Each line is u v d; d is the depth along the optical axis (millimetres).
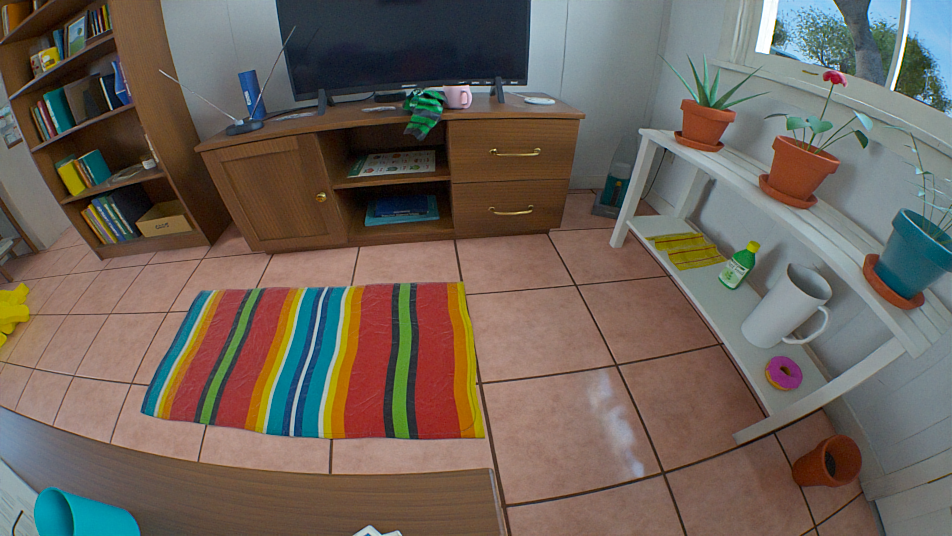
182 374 746
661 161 1313
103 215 1059
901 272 278
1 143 796
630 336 887
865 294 328
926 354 336
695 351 828
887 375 434
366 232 1186
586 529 480
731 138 927
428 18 781
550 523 499
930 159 295
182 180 1057
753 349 656
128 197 1123
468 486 259
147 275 1110
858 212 533
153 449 552
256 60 969
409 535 217
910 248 256
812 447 526
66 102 703
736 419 643
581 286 1056
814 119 393
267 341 868
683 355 821
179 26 762
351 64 862
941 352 295
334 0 691
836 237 442
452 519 231
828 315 486
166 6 673
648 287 1045
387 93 995
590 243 1244
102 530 115
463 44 858
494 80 961
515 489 567
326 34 772
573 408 720
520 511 525
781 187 535
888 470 327
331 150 1010
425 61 889
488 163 987
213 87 1006
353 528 218
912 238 247
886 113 351
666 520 470
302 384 762
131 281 1077
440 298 1008
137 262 1184
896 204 420
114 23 491
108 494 182
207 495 221
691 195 1058
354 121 828
